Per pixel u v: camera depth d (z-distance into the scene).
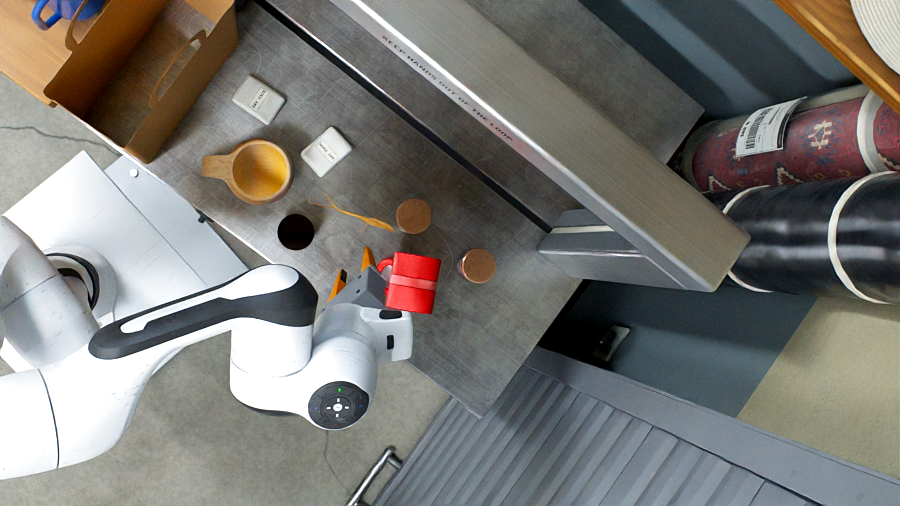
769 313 1.526
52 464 0.965
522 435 1.906
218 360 2.321
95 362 0.979
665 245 1.123
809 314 1.423
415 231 1.556
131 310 1.639
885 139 1.265
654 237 1.119
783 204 1.310
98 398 0.970
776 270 1.327
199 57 1.315
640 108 1.686
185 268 1.657
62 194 1.612
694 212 1.129
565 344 2.247
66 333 1.259
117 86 1.502
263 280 1.067
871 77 0.933
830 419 1.217
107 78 1.477
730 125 1.775
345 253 1.583
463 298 1.626
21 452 0.934
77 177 1.617
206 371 2.316
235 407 2.332
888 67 0.932
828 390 1.261
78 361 0.985
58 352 1.256
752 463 1.142
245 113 1.544
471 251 1.577
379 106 1.589
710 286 1.137
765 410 1.356
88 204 1.621
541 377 2.032
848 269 1.159
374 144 1.589
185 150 1.526
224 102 1.537
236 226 1.545
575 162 1.097
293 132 1.561
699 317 1.733
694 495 1.275
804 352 1.368
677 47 1.789
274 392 1.089
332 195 1.576
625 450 1.511
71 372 0.975
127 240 1.636
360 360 1.104
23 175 2.220
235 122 1.541
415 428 2.426
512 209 1.641
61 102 1.338
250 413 2.340
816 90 1.599
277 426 2.354
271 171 1.541
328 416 1.079
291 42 1.557
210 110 1.533
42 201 1.606
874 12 0.891
